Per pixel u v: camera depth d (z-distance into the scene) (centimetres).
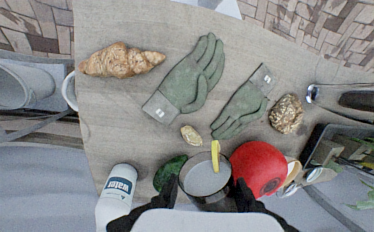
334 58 121.2
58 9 74.3
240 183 13.2
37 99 66.3
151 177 34.8
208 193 13.8
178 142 31.6
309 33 106.4
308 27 103.8
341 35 111.6
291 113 29.1
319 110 35.4
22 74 57.0
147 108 26.6
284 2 92.6
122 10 19.6
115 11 19.4
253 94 28.4
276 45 25.7
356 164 46.3
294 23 100.8
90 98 24.7
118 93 25.3
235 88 28.4
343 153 38.3
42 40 79.4
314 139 36.8
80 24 19.1
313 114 35.5
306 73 29.5
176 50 23.9
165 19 21.4
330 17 103.0
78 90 23.6
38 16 74.4
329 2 97.7
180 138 31.2
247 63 26.6
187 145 32.3
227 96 28.9
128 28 21.0
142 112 27.5
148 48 23.0
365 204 26.5
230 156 33.5
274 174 24.1
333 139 41.7
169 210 8.2
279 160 24.7
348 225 48.7
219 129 30.7
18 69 57.1
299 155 42.1
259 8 93.2
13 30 76.1
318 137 35.3
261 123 33.1
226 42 24.4
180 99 26.7
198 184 15.4
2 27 75.3
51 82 73.7
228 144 34.0
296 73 29.1
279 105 30.6
